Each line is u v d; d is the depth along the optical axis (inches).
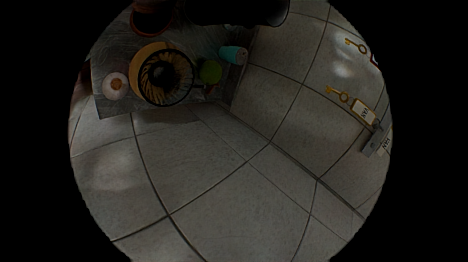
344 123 7.78
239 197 7.33
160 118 11.84
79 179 3.00
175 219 4.92
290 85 10.68
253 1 3.23
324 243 4.50
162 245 3.45
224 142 11.91
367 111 4.61
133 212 4.14
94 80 4.39
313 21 6.41
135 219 3.89
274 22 5.26
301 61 9.09
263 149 12.91
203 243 4.29
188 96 12.83
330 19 5.03
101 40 3.04
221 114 17.08
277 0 4.29
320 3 4.56
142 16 3.89
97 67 4.08
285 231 5.65
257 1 3.13
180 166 7.98
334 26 5.17
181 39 8.04
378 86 4.16
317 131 9.92
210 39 9.96
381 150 4.79
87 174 3.79
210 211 5.99
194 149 9.84
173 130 10.95
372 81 4.58
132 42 5.27
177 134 10.68
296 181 9.99
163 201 5.50
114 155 6.20
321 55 7.51
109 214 3.15
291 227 5.93
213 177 8.14
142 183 5.78
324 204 8.00
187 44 8.78
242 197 7.39
